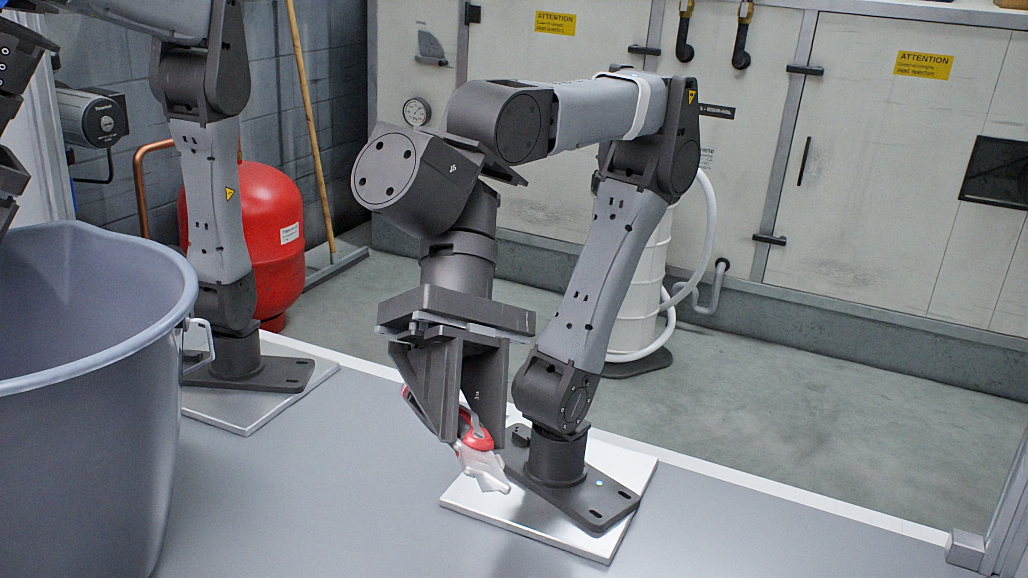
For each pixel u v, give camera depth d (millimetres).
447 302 575
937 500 2142
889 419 2497
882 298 2699
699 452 2269
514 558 805
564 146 677
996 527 806
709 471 964
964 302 2602
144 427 643
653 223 840
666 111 788
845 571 820
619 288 832
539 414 830
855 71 2498
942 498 2151
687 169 830
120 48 2354
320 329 2787
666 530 858
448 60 3001
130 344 586
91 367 561
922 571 827
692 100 792
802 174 2624
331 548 801
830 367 2782
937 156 2489
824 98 2559
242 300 996
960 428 2477
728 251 2853
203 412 980
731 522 877
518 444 945
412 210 570
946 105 2432
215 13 844
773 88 2609
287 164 3170
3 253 765
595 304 822
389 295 3075
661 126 790
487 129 619
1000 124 2394
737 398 2551
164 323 618
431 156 563
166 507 726
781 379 2682
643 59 2742
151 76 873
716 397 2548
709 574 803
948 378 2723
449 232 614
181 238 2546
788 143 2645
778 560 828
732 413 2468
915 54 2418
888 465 2273
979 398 2655
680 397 2534
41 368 806
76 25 2210
